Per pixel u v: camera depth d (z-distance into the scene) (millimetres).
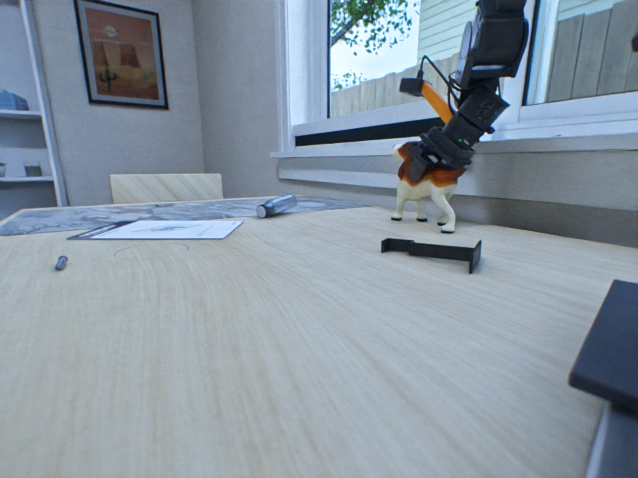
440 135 538
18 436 134
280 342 205
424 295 279
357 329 222
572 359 189
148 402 153
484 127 525
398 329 222
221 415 146
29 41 1737
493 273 337
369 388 163
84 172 2222
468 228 572
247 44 1613
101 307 253
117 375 172
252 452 127
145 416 145
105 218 643
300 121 1370
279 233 522
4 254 396
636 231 493
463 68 488
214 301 265
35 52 1808
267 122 1532
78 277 318
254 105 1634
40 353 192
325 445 130
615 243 515
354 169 1011
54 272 332
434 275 330
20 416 144
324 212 749
